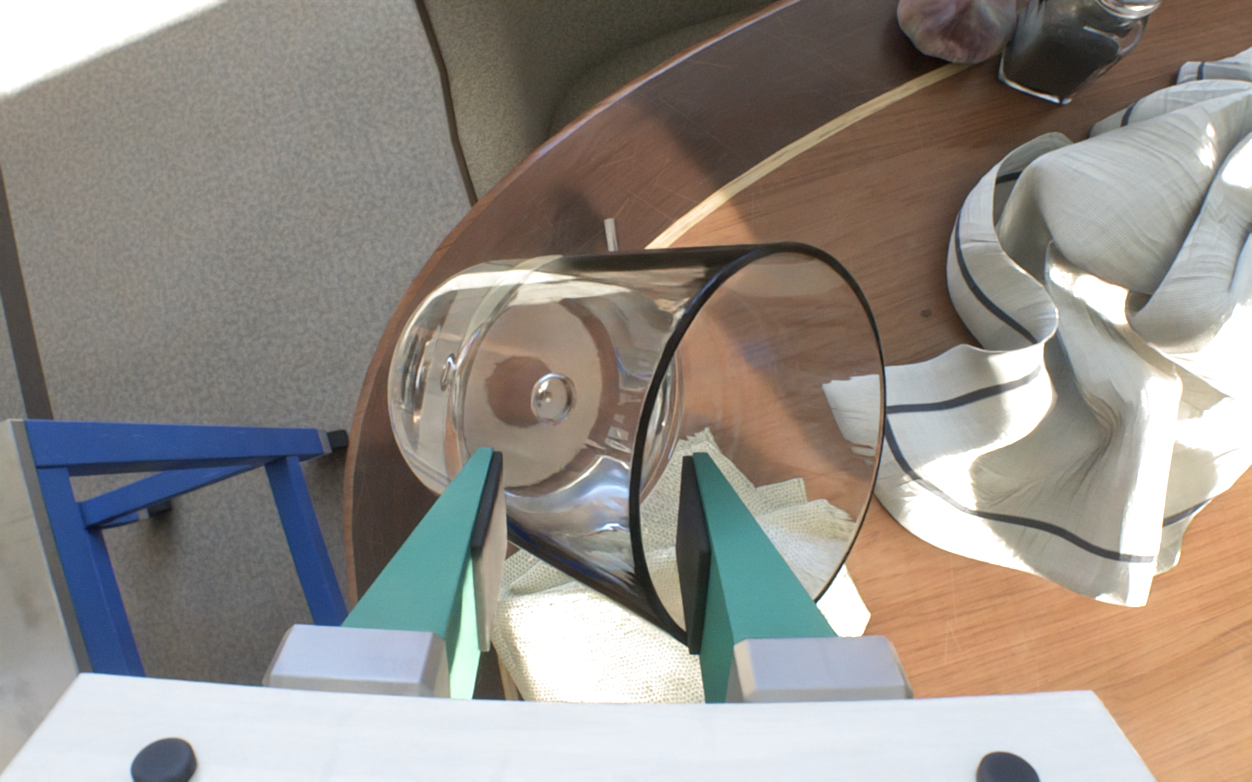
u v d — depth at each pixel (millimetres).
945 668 377
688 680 364
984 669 376
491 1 472
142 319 1187
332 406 1163
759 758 76
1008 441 355
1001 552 377
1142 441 327
